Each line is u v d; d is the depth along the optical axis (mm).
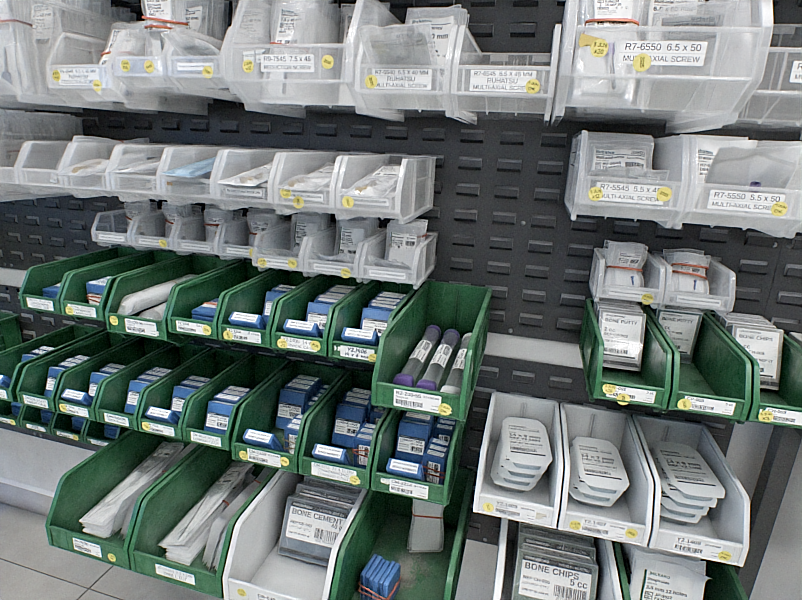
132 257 1149
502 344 1068
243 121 1083
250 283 983
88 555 1019
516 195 969
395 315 880
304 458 928
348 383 1142
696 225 909
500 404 1083
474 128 965
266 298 1012
